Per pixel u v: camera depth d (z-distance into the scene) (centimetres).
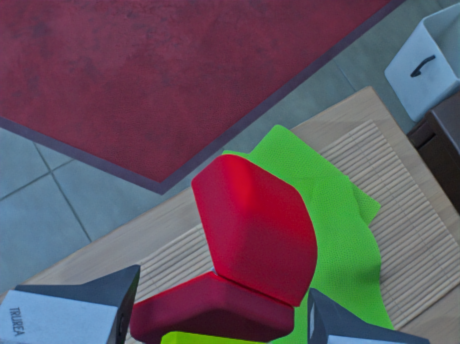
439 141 81.7
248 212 28.2
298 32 165.4
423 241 61.5
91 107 153.0
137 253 57.9
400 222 61.6
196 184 30.5
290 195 31.0
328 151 62.5
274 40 163.9
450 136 78.7
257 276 28.5
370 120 64.0
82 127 151.4
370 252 56.4
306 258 30.1
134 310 30.2
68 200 147.2
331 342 23.7
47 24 156.9
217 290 27.4
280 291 29.4
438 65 143.7
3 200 145.1
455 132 78.8
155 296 29.5
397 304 59.5
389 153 63.3
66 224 145.7
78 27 157.8
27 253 142.8
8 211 144.6
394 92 165.3
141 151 151.8
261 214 28.6
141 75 156.7
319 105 161.5
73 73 154.6
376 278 58.0
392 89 165.4
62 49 155.8
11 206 145.0
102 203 148.0
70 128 151.0
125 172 150.3
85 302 24.0
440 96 148.6
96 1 160.2
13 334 21.7
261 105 159.1
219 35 162.2
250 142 156.6
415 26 171.4
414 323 59.6
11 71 152.6
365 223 61.0
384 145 63.5
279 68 162.0
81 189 148.2
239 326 29.0
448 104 79.7
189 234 58.7
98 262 57.2
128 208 148.5
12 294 23.7
